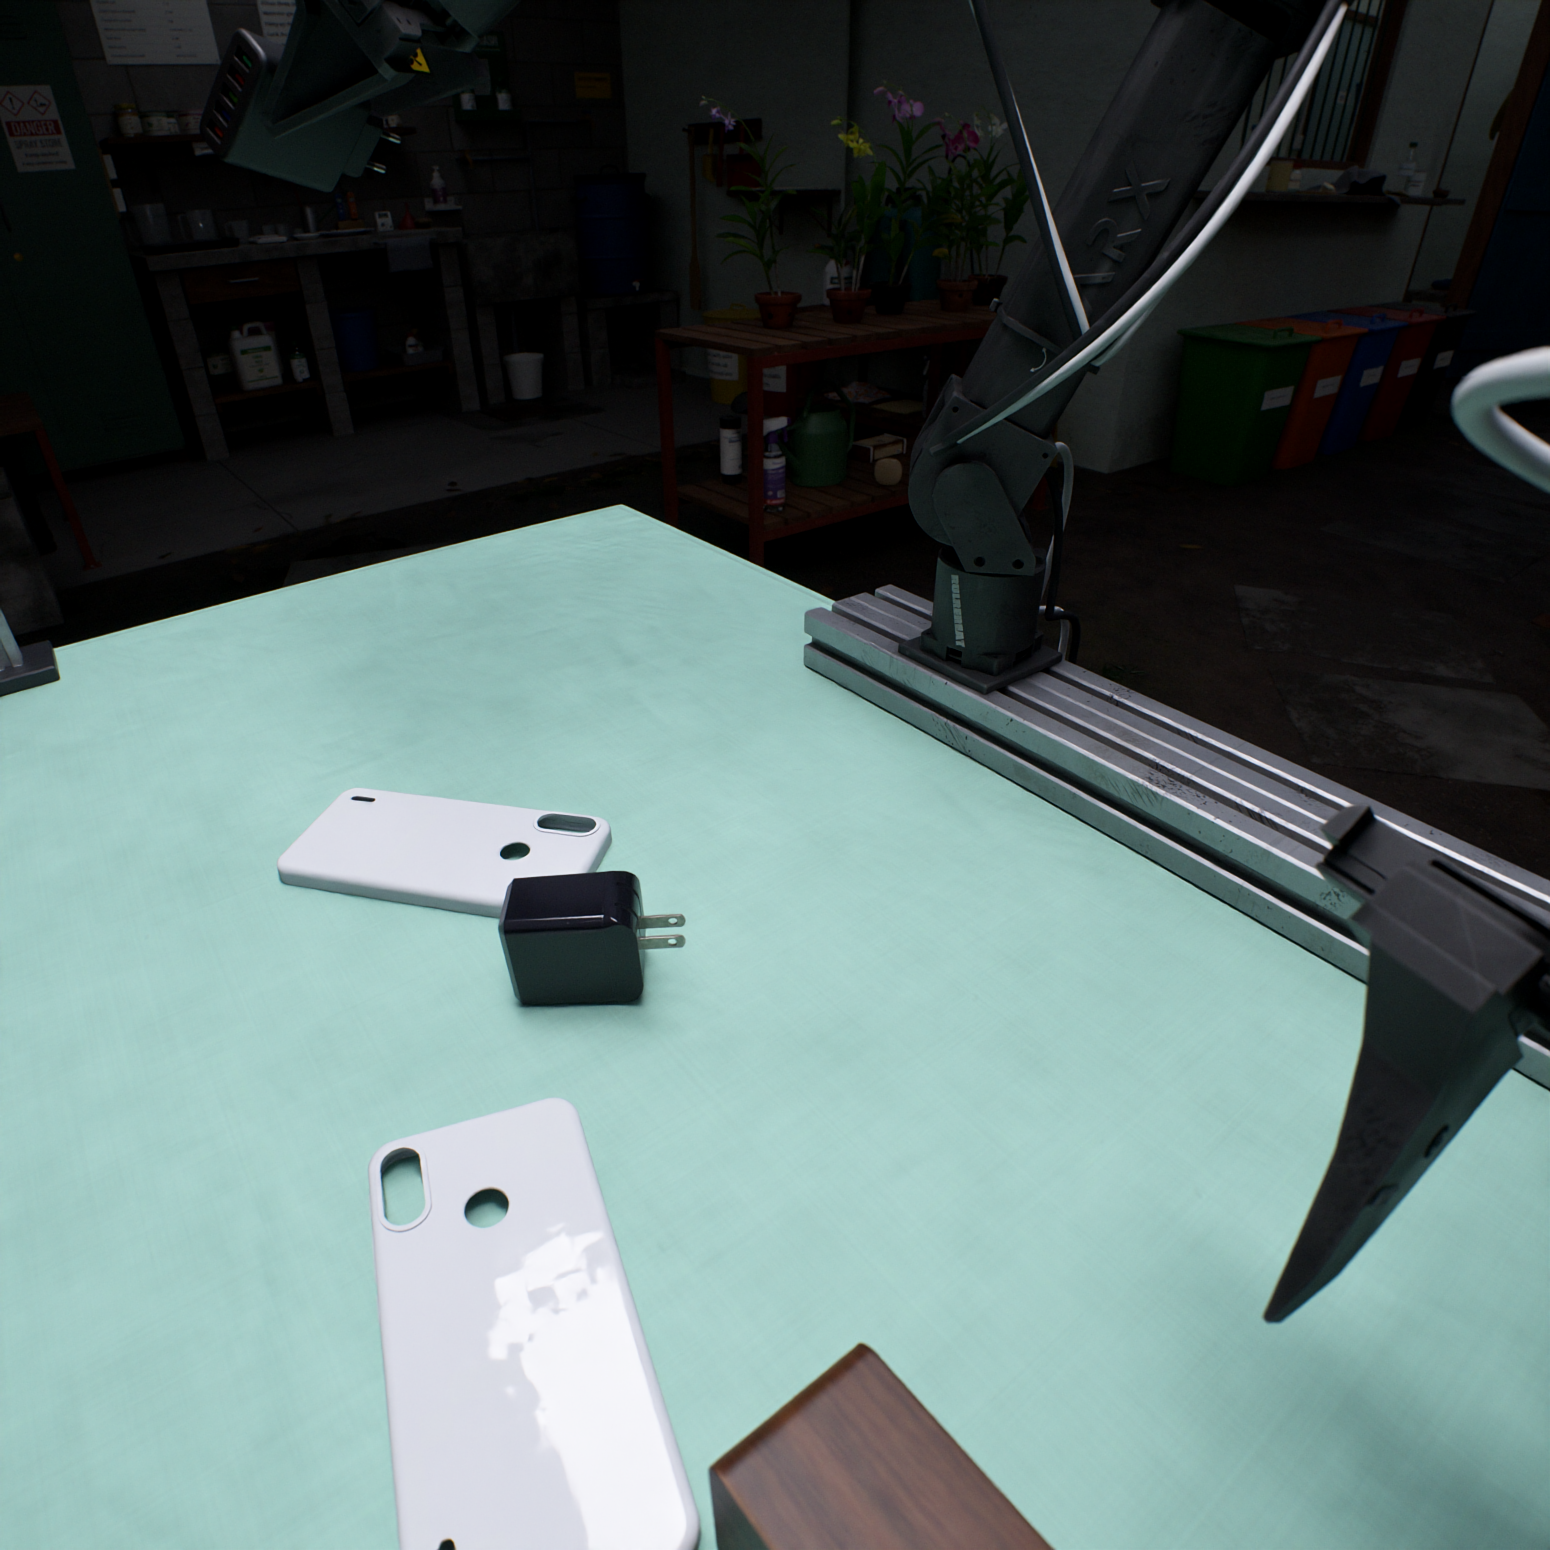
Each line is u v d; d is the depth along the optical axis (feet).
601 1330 0.891
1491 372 0.353
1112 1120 1.121
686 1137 1.117
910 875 1.516
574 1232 0.978
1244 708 6.881
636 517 3.017
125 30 11.886
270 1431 0.840
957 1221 1.018
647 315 17.515
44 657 2.175
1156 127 1.252
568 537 2.872
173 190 13.071
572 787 1.738
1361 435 13.685
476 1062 1.213
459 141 15.090
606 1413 0.827
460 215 15.657
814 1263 0.982
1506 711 6.799
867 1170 1.075
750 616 2.355
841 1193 1.051
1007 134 11.275
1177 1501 0.782
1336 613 8.304
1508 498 11.377
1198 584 8.885
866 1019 1.267
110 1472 0.806
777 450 8.949
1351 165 12.527
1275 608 8.392
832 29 12.369
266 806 1.703
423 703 2.015
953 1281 0.961
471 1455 0.796
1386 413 13.538
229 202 13.564
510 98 14.994
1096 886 1.484
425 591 2.541
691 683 2.066
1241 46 1.182
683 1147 1.105
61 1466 0.808
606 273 16.288
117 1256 0.982
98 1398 0.859
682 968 1.352
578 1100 1.163
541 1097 1.167
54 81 10.682
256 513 11.264
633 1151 1.101
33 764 1.842
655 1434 0.812
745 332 8.243
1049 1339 0.906
